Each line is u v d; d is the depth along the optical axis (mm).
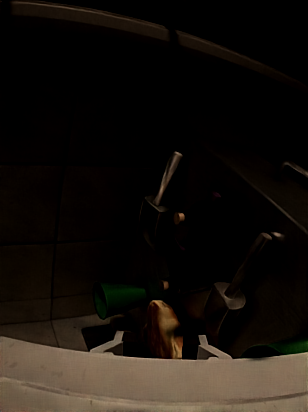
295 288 334
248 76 650
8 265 677
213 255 473
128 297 638
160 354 512
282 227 355
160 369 131
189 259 474
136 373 126
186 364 135
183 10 513
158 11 497
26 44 436
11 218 614
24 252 677
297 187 466
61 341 801
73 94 528
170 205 576
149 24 498
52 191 624
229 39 591
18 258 679
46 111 524
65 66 491
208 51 574
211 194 444
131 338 180
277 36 631
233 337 427
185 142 532
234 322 427
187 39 542
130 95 579
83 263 780
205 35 564
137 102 594
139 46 512
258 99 720
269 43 635
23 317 799
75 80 514
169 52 542
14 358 125
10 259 670
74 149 594
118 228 763
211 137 726
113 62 525
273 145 842
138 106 600
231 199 436
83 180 643
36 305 794
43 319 840
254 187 397
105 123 591
